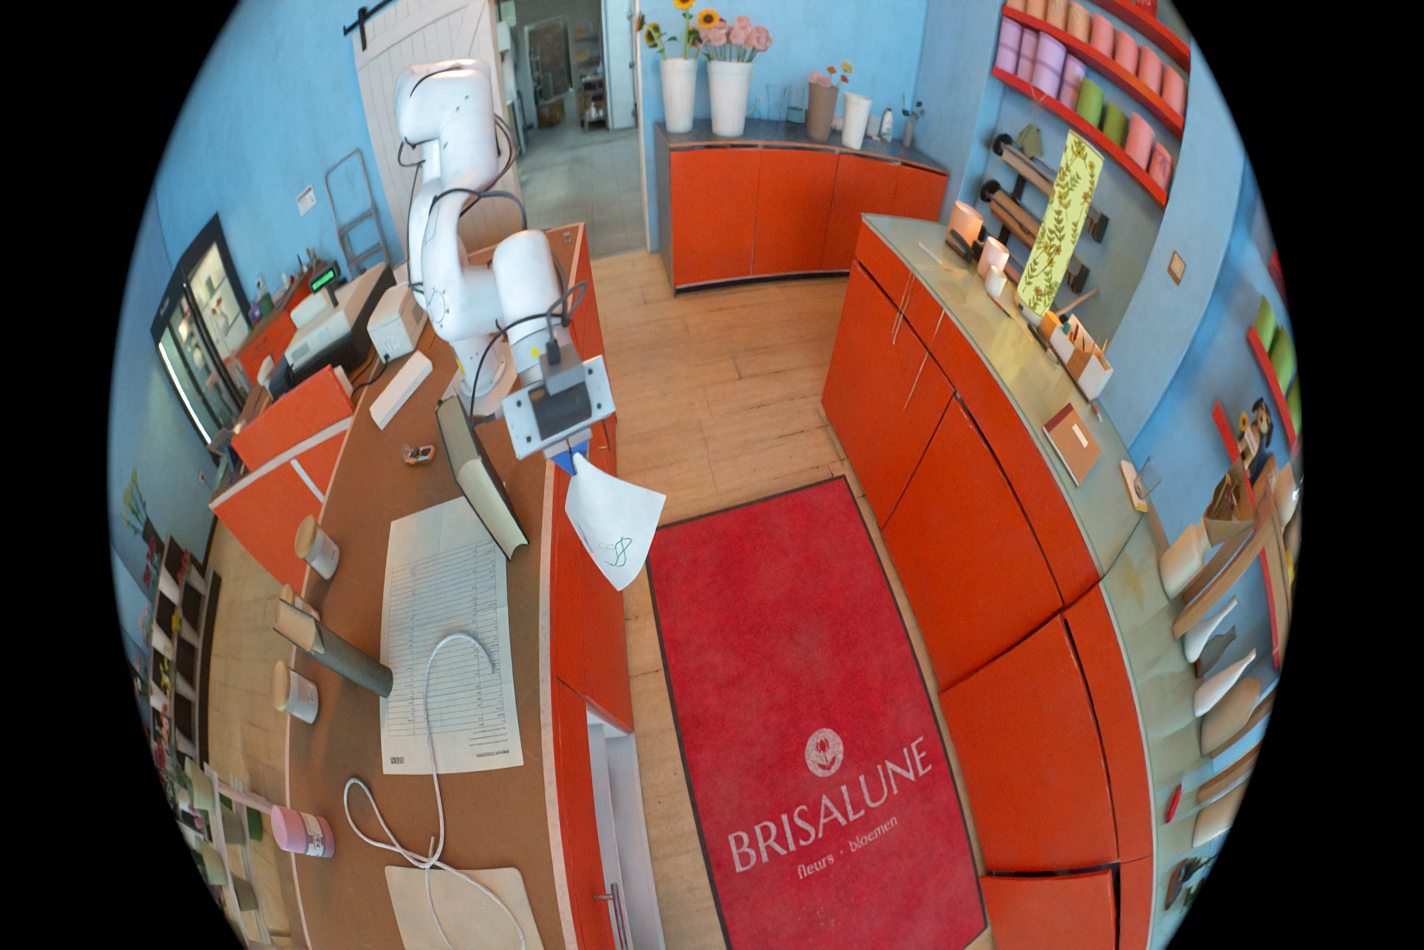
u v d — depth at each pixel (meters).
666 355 2.211
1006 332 0.972
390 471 0.668
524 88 5.696
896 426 1.396
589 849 0.466
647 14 1.603
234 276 1.069
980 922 0.694
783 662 1.357
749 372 2.147
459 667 0.484
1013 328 0.993
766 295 2.562
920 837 0.966
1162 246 0.654
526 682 0.486
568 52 8.859
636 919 0.811
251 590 1.192
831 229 2.399
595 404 0.432
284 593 0.390
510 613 0.538
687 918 0.879
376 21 0.827
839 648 1.378
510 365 0.815
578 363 0.323
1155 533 0.568
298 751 0.321
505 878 0.331
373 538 0.582
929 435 1.206
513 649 0.510
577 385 0.400
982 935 0.657
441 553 0.580
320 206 1.429
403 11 0.903
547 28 7.890
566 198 3.639
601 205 3.453
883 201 2.296
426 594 0.538
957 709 1.106
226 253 0.884
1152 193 0.600
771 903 0.901
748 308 2.471
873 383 1.504
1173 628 0.394
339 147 1.266
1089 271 1.348
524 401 0.389
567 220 3.295
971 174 2.038
